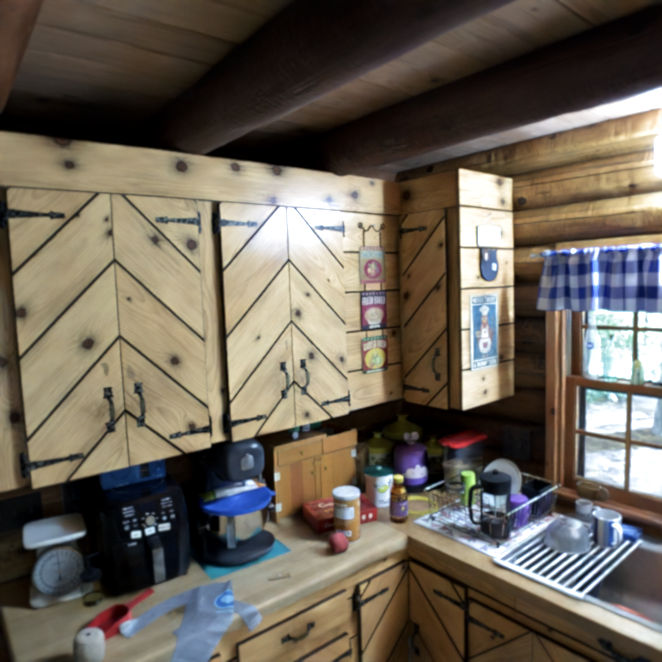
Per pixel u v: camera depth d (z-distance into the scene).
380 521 2.000
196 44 1.169
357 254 2.027
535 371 2.118
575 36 1.161
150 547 1.521
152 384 1.511
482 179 1.991
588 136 1.873
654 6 1.035
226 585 1.581
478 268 1.998
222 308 1.660
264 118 1.224
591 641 1.383
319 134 1.919
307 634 1.571
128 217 1.445
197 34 1.121
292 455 2.032
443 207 1.969
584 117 1.803
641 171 1.741
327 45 0.924
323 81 1.015
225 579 1.628
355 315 2.035
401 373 2.218
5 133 1.248
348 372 2.028
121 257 1.438
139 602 1.448
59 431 1.355
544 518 1.949
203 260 1.620
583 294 1.879
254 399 1.734
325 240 1.895
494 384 2.104
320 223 1.876
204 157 1.588
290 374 1.823
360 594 1.745
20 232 1.276
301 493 2.081
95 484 1.783
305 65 0.989
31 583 1.617
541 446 2.126
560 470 2.068
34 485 1.321
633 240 1.791
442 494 2.233
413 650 1.908
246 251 1.690
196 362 1.596
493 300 2.065
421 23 0.801
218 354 1.668
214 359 1.660
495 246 2.065
